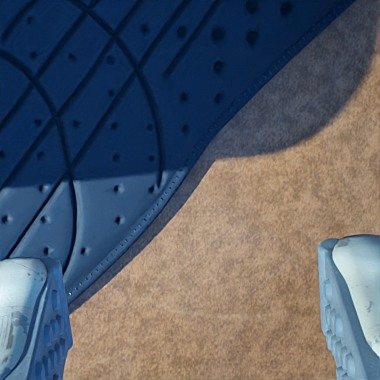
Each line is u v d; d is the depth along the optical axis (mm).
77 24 283
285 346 333
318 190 326
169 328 318
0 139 280
